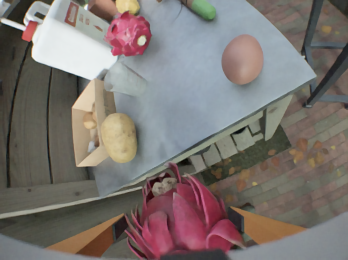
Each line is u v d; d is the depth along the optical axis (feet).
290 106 3.071
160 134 0.925
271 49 0.648
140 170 0.992
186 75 0.863
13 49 0.789
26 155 0.863
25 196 0.687
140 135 1.005
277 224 0.253
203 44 0.822
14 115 0.838
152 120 0.962
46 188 0.853
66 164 1.179
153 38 1.021
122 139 0.845
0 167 0.635
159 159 0.920
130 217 1.774
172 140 0.883
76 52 0.907
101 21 1.125
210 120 0.782
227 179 3.668
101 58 1.086
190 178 0.422
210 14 0.746
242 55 0.529
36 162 0.926
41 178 0.920
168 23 0.965
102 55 1.065
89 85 1.089
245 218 0.332
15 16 0.760
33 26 0.567
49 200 0.836
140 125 1.010
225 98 0.751
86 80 1.511
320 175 2.714
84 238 0.207
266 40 0.658
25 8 0.991
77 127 1.224
